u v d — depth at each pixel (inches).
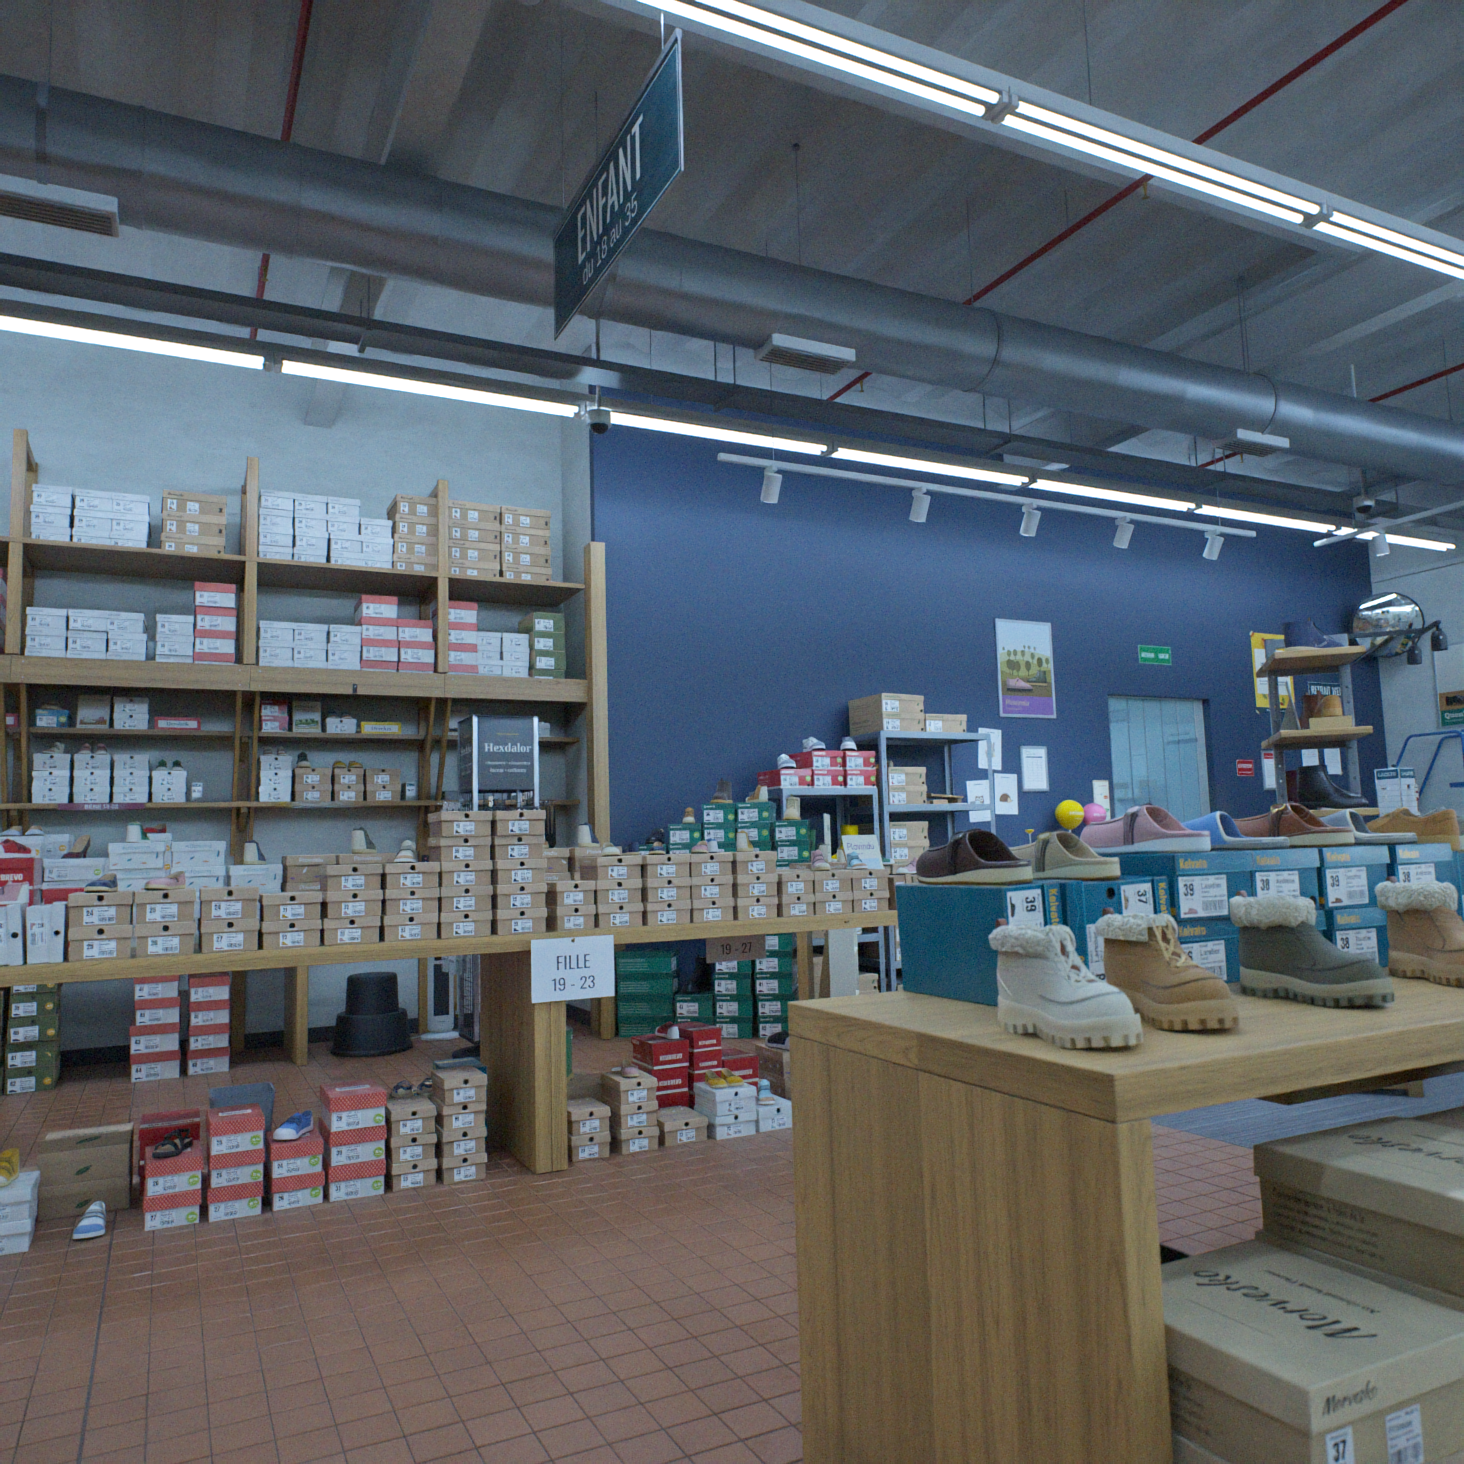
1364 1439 46.67
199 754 256.40
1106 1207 51.25
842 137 204.52
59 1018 221.22
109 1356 97.24
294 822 263.98
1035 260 249.59
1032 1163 55.66
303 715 260.31
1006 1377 57.03
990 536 336.08
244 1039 254.13
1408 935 80.60
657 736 280.32
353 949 140.78
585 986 153.17
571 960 152.69
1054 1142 54.32
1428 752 396.66
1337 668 199.12
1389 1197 56.58
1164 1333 50.80
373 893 143.93
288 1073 224.22
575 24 174.80
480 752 237.74
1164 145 151.81
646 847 256.26
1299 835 90.96
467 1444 80.97
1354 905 87.15
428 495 286.57
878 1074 67.80
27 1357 97.53
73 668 226.31
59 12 171.95
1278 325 257.15
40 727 232.74
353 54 182.47
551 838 246.67
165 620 237.43
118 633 233.50
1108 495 303.62
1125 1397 50.01
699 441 294.62
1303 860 85.00
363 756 272.60
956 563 329.13
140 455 257.44
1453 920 78.22
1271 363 255.23
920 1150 63.89
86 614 230.92
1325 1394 45.76
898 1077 65.95
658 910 160.99
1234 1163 144.29
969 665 327.29
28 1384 92.40
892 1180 66.27
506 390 226.30
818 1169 73.74
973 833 78.15
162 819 251.62
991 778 301.10
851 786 282.59
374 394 283.09
